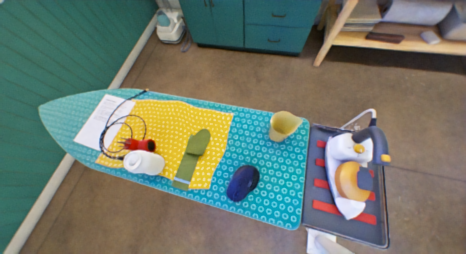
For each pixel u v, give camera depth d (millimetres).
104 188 1433
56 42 1265
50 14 1199
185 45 2026
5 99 1076
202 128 544
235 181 425
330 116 1452
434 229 1070
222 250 1158
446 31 1289
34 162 1288
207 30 1687
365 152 402
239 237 1176
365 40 1398
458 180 1159
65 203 1421
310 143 498
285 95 1588
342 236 387
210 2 1412
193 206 1293
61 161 1470
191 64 1890
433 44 1304
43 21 1172
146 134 559
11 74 1078
